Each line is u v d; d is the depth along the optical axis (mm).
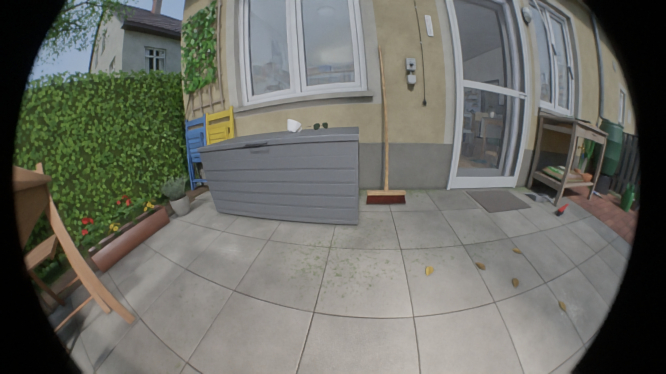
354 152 904
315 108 1426
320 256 856
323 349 403
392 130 1371
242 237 1018
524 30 630
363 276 706
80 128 505
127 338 218
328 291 645
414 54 1096
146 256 723
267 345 408
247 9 1226
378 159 1479
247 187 1122
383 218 1134
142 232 857
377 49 1145
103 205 777
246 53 1430
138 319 331
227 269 751
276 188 1076
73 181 464
